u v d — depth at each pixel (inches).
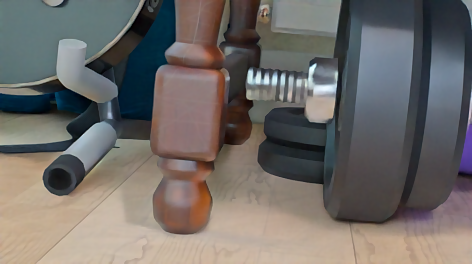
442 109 26.71
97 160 31.26
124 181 32.58
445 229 29.77
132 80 46.21
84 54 31.42
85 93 32.74
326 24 46.55
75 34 32.95
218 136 25.39
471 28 27.65
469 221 31.28
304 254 25.24
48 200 28.72
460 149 27.13
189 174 25.63
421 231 29.19
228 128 42.44
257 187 33.68
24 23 33.46
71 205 28.35
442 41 27.07
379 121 26.25
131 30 32.99
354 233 28.12
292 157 35.38
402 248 26.86
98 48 32.68
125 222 26.90
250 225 27.92
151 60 46.74
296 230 27.83
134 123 35.51
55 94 46.27
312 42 50.81
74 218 26.82
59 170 29.14
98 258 23.11
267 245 25.82
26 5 33.54
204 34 25.35
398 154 26.52
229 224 27.80
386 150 26.50
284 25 46.70
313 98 28.99
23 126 42.62
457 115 26.71
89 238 24.85
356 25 26.63
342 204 27.98
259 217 29.05
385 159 26.62
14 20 33.56
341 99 28.83
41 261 22.43
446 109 26.70
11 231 24.83
